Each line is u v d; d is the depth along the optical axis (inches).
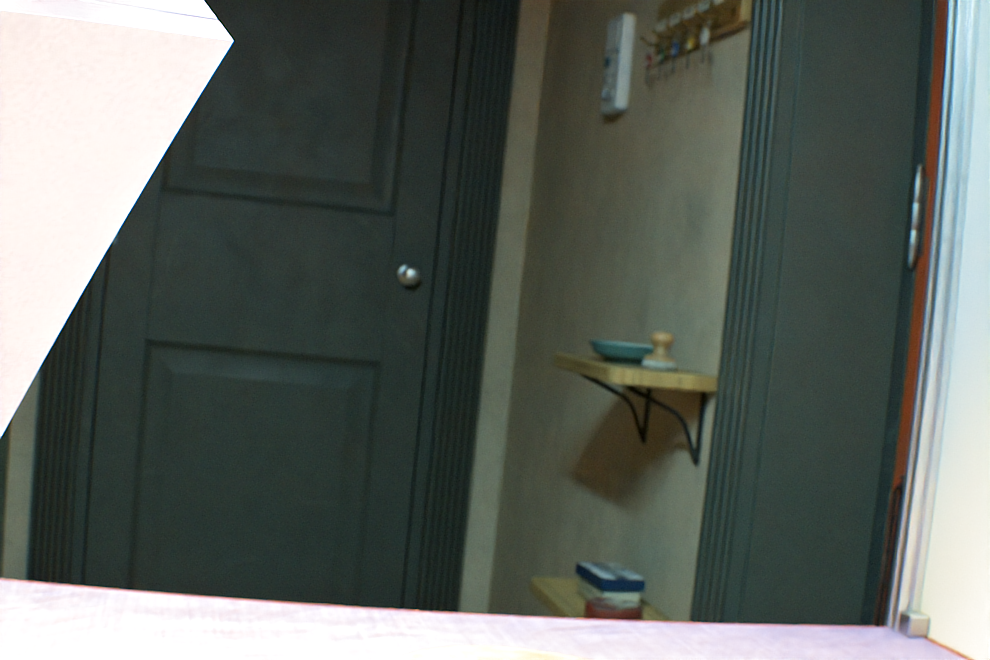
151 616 35.76
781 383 67.26
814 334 67.52
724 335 70.72
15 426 111.88
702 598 69.99
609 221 96.15
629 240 91.30
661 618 76.76
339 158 116.78
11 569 112.27
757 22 70.04
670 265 82.93
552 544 102.60
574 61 109.41
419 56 117.63
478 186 118.21
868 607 68.26
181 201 114.01
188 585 115.71
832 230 67.48
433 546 118.85
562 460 102.16
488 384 120.25
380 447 118.52
